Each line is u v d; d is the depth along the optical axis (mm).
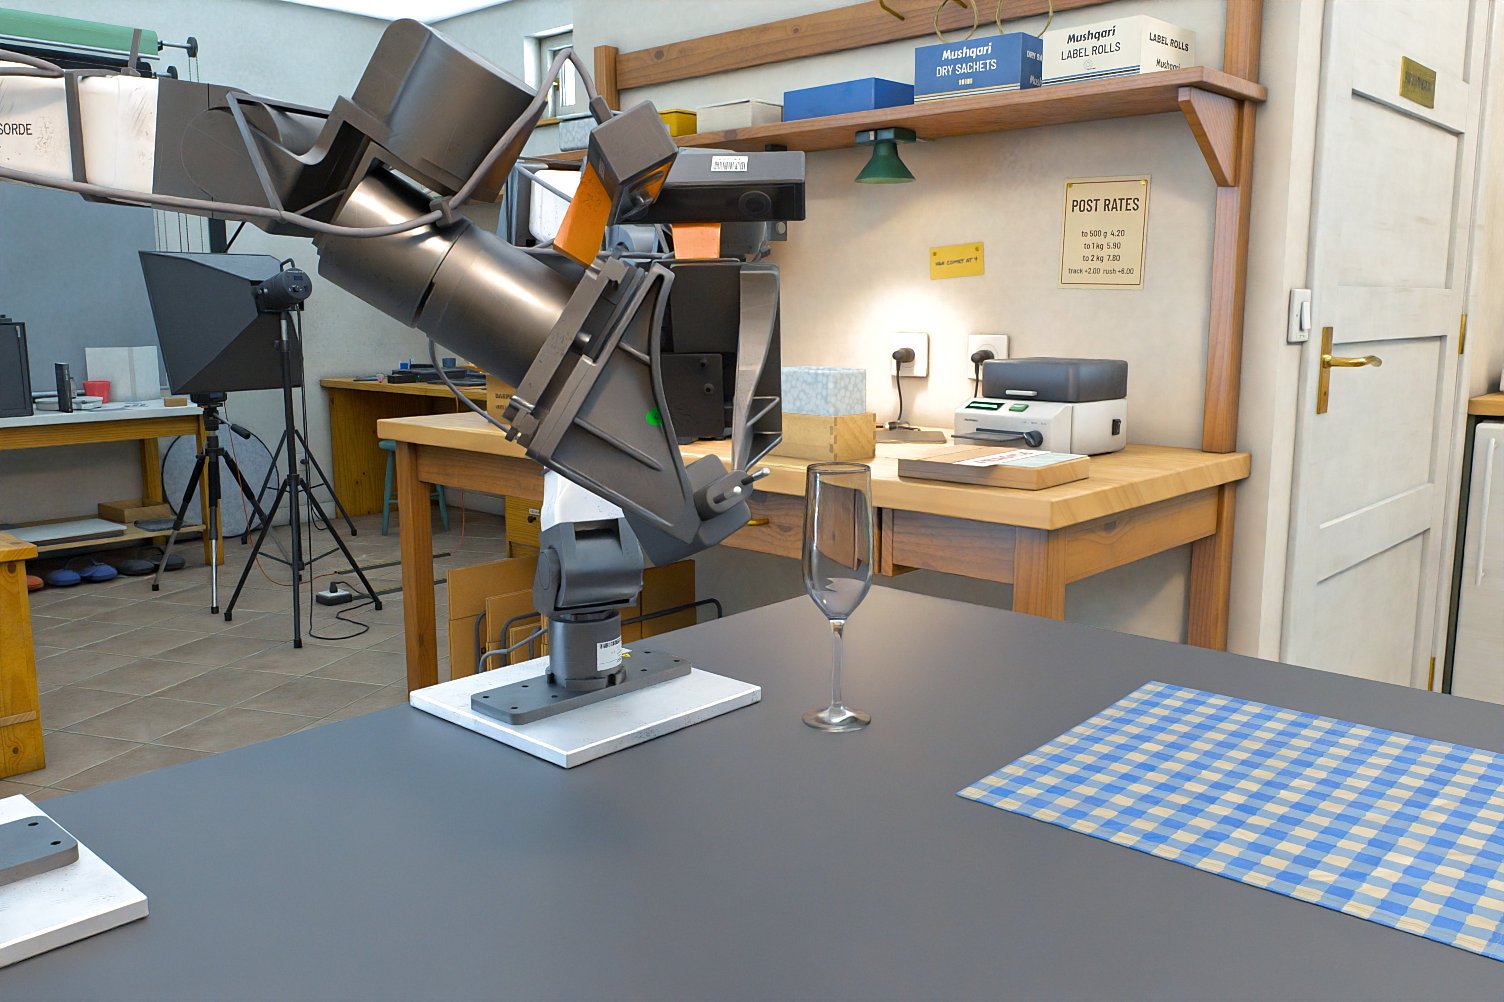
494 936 675
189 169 531
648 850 782
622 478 545
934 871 752
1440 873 743
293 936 676
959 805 851
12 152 566
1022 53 1961
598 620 1033
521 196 991
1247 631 2019
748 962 648
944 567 1692
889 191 2402
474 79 509
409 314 545
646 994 618
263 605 4596
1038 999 613
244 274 4153
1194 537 1916
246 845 790
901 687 1113
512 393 2451
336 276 541
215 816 835
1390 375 2437
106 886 705
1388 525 2492
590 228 558
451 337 548
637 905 710
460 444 2379
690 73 2703
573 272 1039
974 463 1605
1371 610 2516
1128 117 2052
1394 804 847
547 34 5924
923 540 1711
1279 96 1883
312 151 531
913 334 2390
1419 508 2652
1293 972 636
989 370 1963
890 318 2437
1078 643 1255
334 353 6374
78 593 4793
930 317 2372
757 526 1921
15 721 2918
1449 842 787
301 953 658
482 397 5352
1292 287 1946
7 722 2906
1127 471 1759
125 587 4894
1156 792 870
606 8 2892
